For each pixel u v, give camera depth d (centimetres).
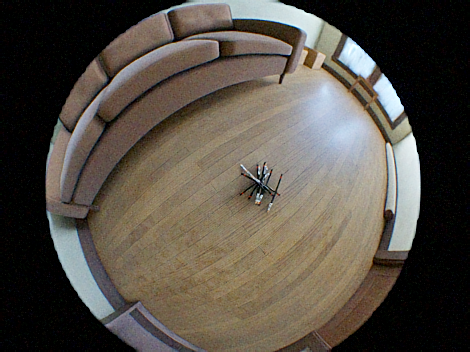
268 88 66.0
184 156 52.8
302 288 38.7
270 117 58.6
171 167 51.6
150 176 50.7
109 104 15.0
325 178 51.2
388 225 35.3
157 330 21.4
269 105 61.1
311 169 52.1
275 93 64.7
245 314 35.9
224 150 53.4
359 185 50.8
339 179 51.3
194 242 44.7
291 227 46.2
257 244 44.8
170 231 45.4
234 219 47.0
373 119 81.7
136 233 44.3
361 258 38.6
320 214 47.3
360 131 64.2
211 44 19.1
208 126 56.6
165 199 48.4
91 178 26.5
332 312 28.1
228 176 50.8
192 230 45.8
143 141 55.4
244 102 61.1
